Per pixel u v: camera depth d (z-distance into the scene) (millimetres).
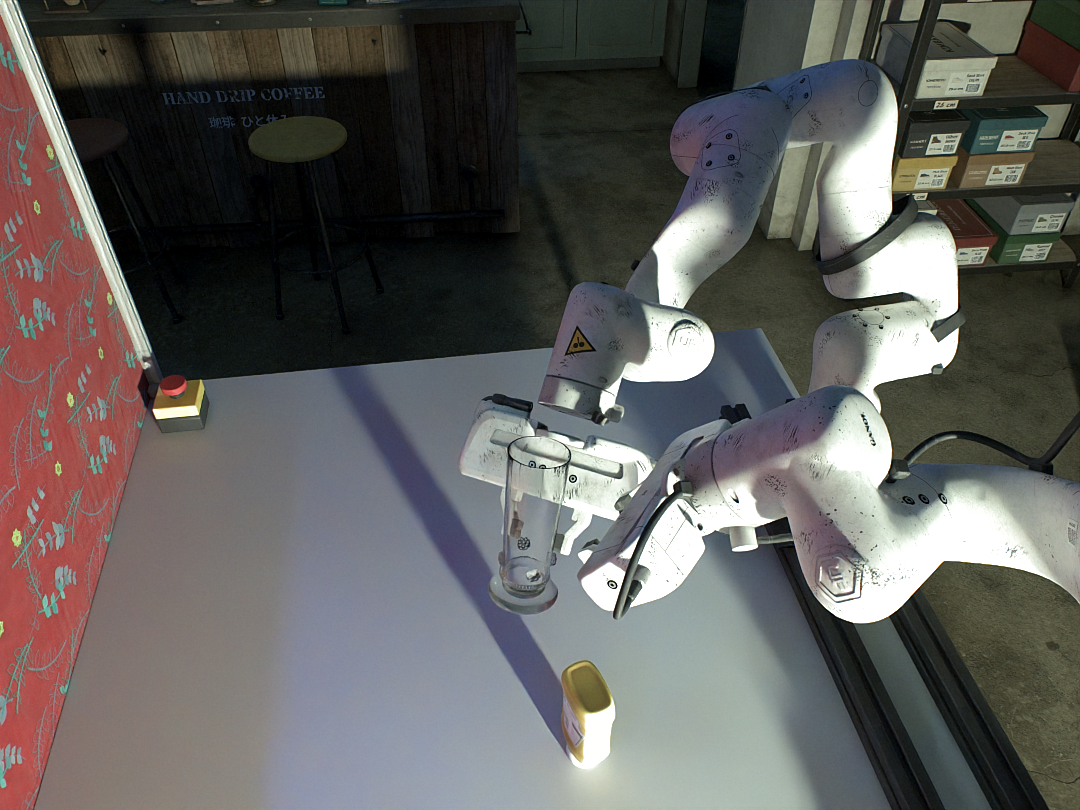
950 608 2181
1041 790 1837
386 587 1180
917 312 1047
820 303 3182
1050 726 1945
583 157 4075
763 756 1002
